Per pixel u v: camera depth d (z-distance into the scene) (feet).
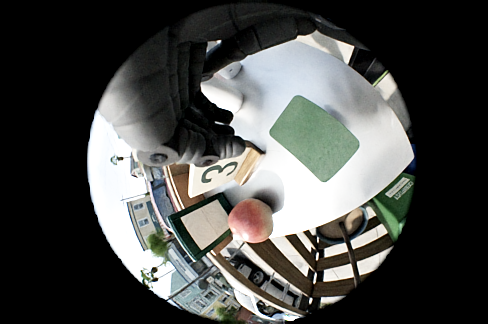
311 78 0.285
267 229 0.358
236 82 0.511
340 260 1.032
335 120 0.218
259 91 0.443
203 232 0.443
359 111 0.207
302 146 0.298
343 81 0.206
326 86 0.261
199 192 0.346
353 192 0.270
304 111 0.269
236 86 0.517
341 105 0.250
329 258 1.347
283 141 0.332
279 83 0.375
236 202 0.686
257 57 0.388
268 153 0.484
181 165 0.994
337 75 0.211
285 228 0.490
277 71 0.359
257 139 0.505
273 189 0.500
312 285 0.859
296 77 0.321
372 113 0.169
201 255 0.331
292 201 0.448
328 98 0.274
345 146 0.214
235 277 0.641
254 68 0.421
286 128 0.317
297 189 0.427
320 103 0.301
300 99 0.266
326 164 0.260
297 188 0.426
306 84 0.308
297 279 0.940
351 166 0.271
